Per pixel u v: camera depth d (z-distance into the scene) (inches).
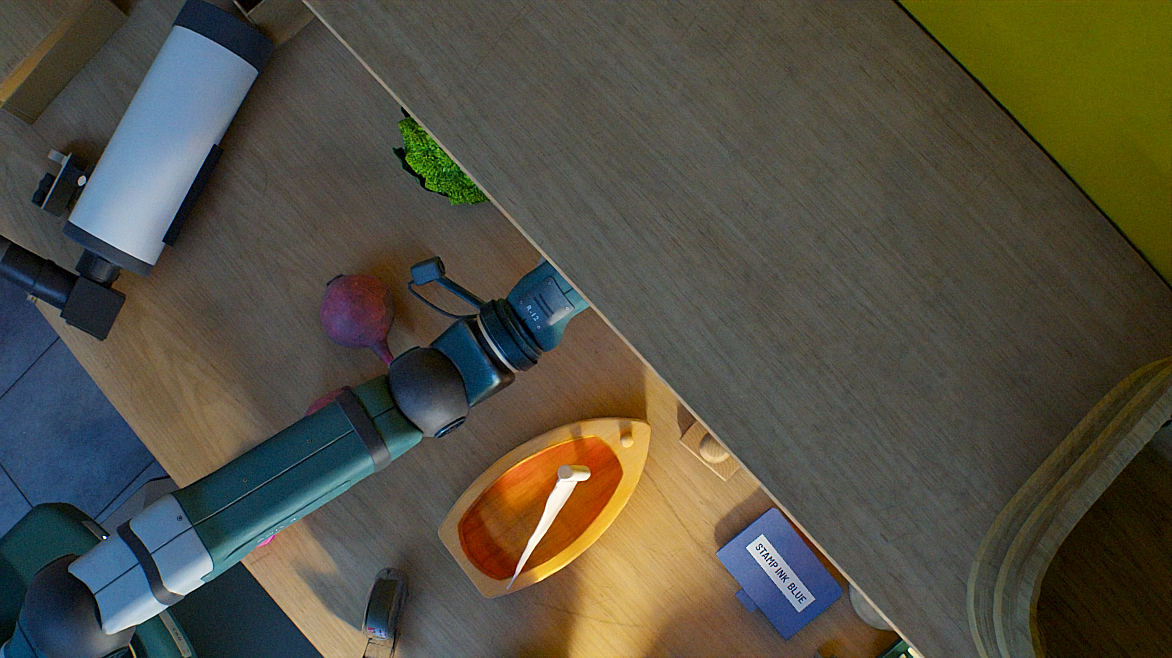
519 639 45.86
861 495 22.91
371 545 46.51
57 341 84.50
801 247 23.47
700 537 45.96
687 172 23.74
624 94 23.97
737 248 23.53
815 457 23.03
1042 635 18.53
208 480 37.99
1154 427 17.49
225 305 47.80
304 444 38.75
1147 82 18.48
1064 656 19.66
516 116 24.02
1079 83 20.41
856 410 23.09
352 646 46.12
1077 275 23.16
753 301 23.41
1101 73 19.51
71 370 84.21
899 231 23.42
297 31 48.82
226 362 47.55
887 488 22.90
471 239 47.60
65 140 48.94
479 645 45.91
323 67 48.68
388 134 48.23
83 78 49.21
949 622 22.57
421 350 40.65
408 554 46.41
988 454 22.88
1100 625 19.68
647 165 23.79
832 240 23.46
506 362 39.92
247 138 48.51
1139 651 19.59
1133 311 23.03
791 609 44.93
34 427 83.90
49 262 45.10
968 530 22.74
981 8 21.34
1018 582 17.40
